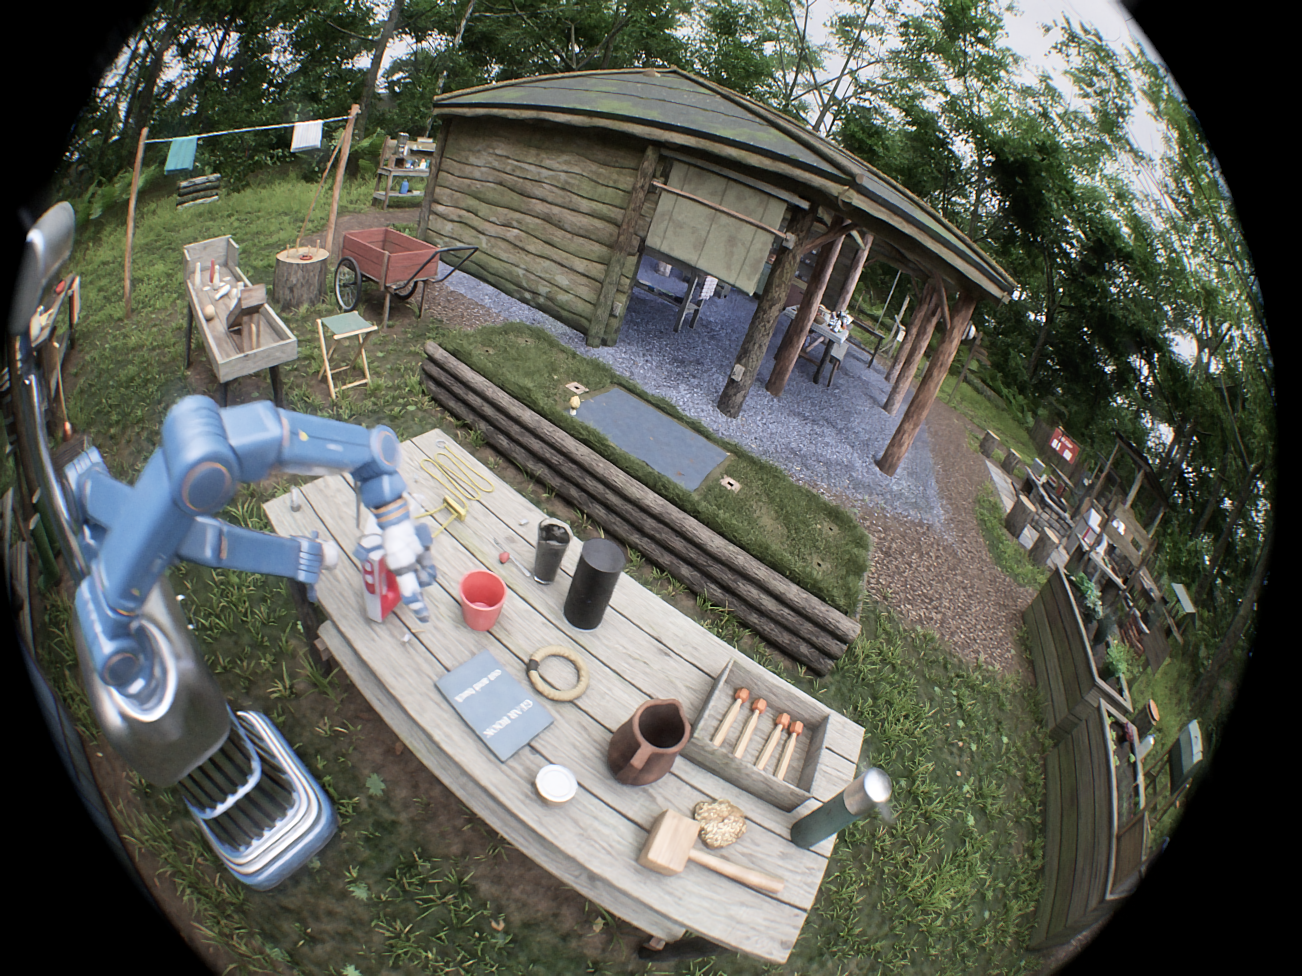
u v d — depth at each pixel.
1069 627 2.400
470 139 4.856
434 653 0.914
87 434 1.275
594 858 0.663
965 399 12.693
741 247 3.761
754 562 2.224
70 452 1.080
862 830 1.455
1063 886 0.736
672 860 0.649
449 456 1.451
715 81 16.978
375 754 1.228
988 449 7.532
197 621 1.185
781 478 2.885
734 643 2.225
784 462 4.037
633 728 0.756
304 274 3.286
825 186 3.173
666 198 3.942
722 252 3.852
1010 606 3.352
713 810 0.778
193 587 1.277
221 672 1.110
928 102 31.218
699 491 2.525
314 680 1.318
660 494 2.462
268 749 0.857
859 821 1.480
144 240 3.536
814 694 2.074
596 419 2.778
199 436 0.320
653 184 3.939
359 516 1.119
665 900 0.616
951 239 3.356
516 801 0.716
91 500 0.314
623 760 0.773
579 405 2.719
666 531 2.402
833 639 2.097
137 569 0.273
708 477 2.671
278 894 0.610
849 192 3.097
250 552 0.529
